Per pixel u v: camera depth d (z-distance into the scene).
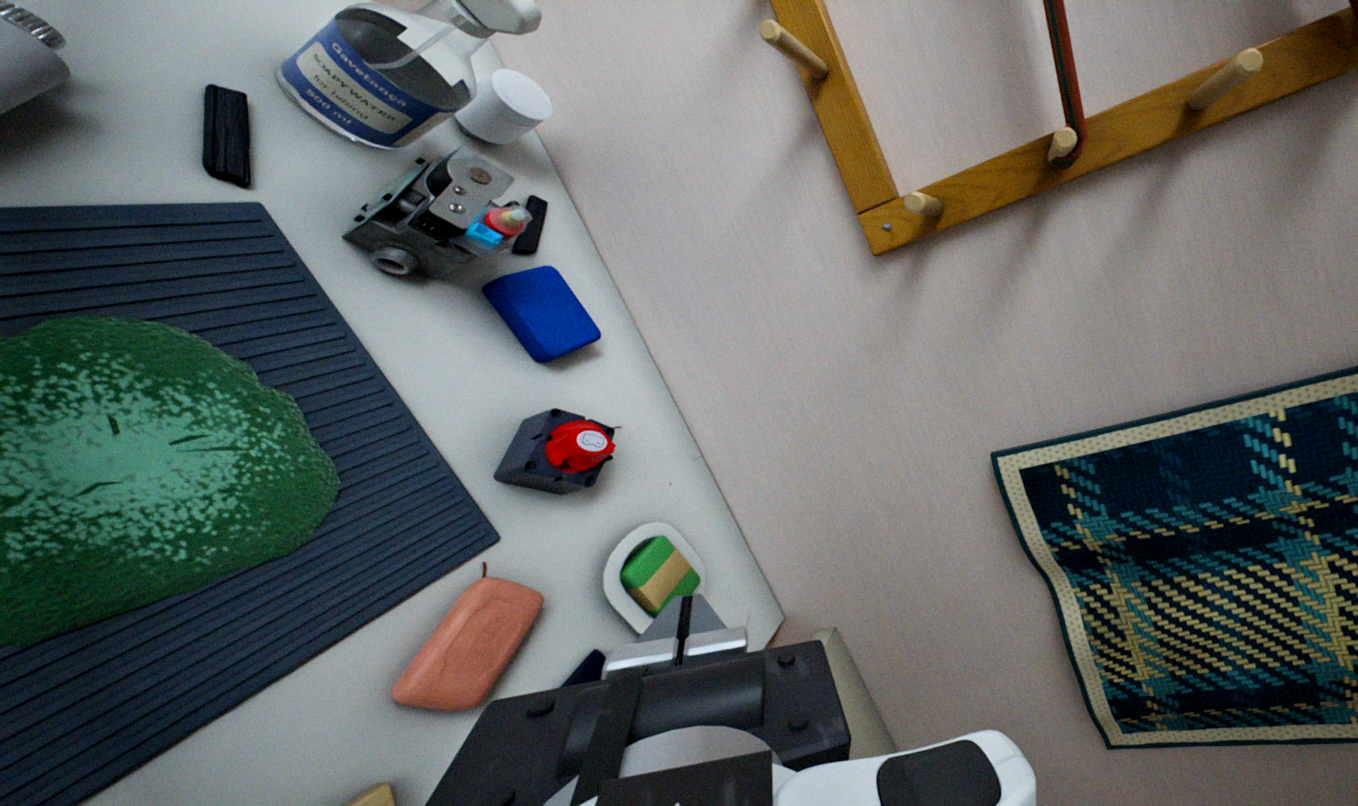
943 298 0.549
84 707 0.265
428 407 0.434
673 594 0.556
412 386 0.429
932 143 0.508
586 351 0.577
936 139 0.506
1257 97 0.418
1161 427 0.509
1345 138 0.431
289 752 0.321
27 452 0.268
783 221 0.567
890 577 0.671
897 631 0.693
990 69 0.478
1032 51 0.466
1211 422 0.498
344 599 0.356
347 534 0.366
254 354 0.351
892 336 0.575
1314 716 0.571
